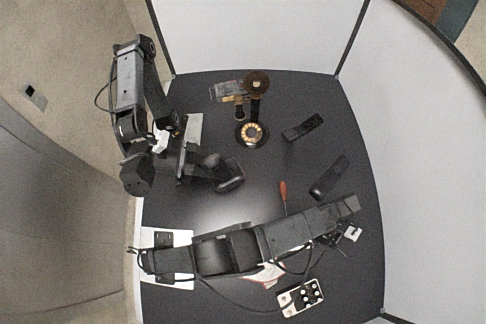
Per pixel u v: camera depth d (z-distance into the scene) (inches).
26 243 13.05
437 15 8.33
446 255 8.37
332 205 15.70
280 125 28.55
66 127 27.08
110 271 36.97
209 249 10.07
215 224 22.56
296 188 24.33
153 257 14.06
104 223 39.36
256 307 17.95
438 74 9.55
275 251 9.90
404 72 15.05
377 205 22.71
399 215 17.91
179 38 26.44
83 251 28.82
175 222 22.62
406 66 14.35
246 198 23.92
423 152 14.01
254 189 24.40
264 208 23.33
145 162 12.96
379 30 17.02
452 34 6.61
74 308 18.38
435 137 11.88
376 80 21.48
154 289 18.63
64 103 25.39
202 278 9.71
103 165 41.72
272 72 34.08
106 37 34.11
